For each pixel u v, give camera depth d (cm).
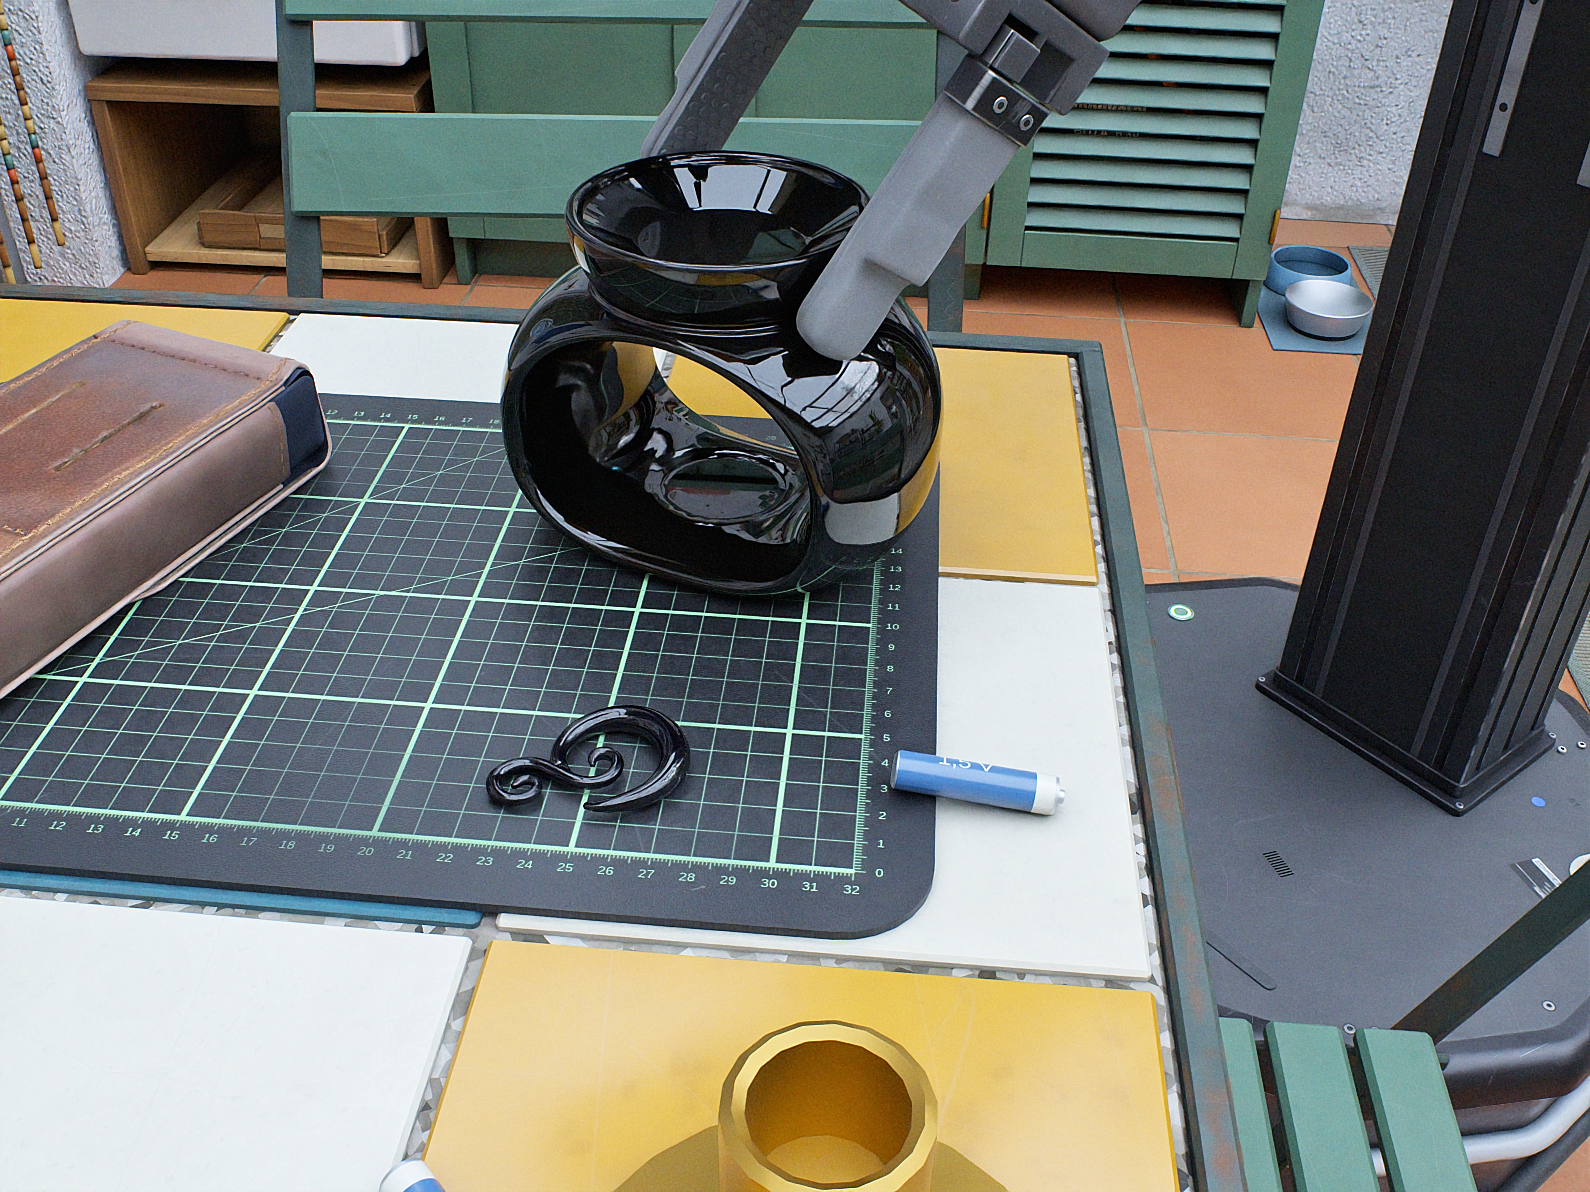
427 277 230.4
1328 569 108.5
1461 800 105.6
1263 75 202.7
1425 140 90.3
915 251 39.2
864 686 42.8
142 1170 30.4
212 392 47.5
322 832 37.8
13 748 40.0
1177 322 227.1
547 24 207.1
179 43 211.0
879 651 44.1
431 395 56.5
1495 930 96.8
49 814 38.1
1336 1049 66.1
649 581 46.7
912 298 231.8
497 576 46.8
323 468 51.5
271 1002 33.9
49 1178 30.2
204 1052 32.7
